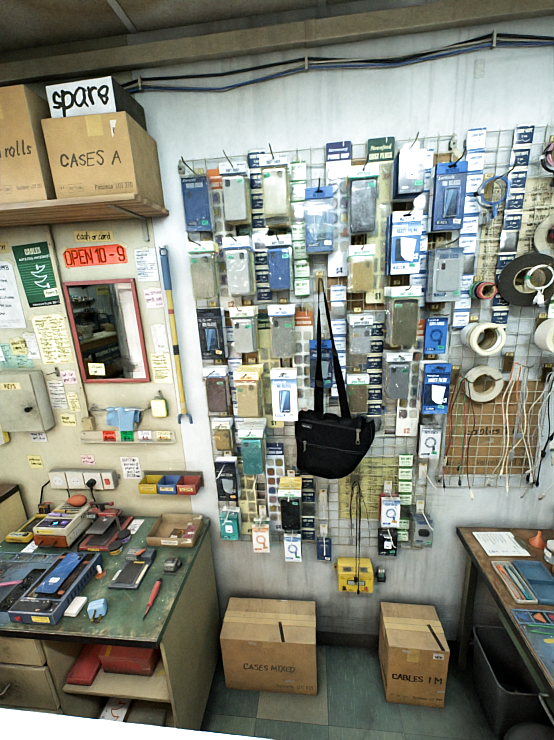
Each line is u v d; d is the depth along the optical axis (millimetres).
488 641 1388
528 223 1046
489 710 1273
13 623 1030
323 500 1330
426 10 911
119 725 714
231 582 1567
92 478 1442
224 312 1223
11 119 916
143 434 1393
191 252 1082
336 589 1513
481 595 1439
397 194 948
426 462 1276
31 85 1091
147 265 1206
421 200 1039
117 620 1024
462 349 1157
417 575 1446
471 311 1135
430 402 1136
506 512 1321
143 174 996
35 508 1572
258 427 1200
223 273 1167
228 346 1235
